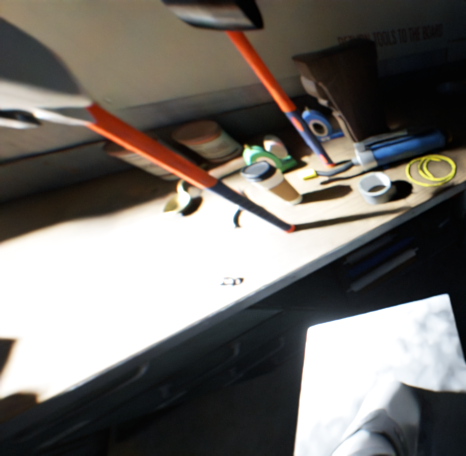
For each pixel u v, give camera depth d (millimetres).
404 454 221
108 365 272
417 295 1178
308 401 335
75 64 357
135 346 285
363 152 462
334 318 821
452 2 641
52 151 411
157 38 386
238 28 263
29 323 296
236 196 289
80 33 340
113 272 343
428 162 543
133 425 810
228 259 364
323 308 703
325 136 569
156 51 395
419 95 771
